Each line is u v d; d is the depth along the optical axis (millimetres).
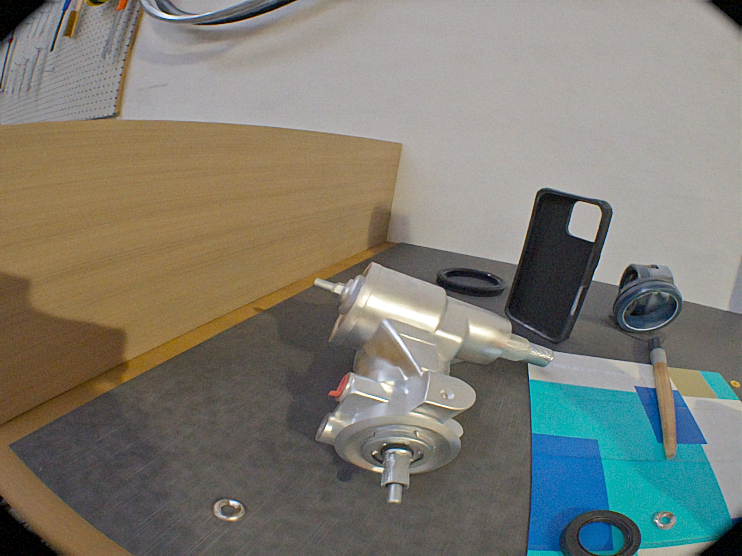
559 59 474
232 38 641
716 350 344
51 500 111
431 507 156
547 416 234
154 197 235
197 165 260
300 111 652
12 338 156
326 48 591
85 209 188
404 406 172
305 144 375
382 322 216
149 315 260
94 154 180
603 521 135
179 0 645
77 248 191
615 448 197
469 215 615
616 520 131
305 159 385
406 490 167
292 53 615
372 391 179
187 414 202
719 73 375
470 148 578
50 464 131
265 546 121
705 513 126
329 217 471
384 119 607
